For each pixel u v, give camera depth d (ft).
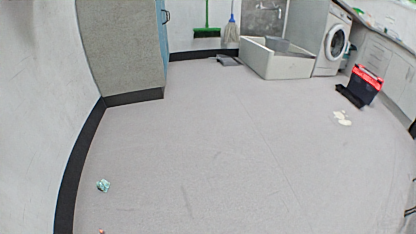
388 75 2.430
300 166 1.604
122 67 2.147
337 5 2.342
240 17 4.017
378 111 2.587
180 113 2.460
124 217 1.055
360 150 1.620
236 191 1.415
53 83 1.011
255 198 1.333
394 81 2.156
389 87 2.479
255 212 1.203
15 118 0.371
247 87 3.203
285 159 1.717
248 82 3.400
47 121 0.883
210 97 2.855
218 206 1.279
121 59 2.051
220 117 2.392
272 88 3.213
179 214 1.190
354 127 2.106
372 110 2.623
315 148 1.814
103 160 1.596
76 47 1.450
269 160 1.724
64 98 1.251
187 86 3.199
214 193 1.401
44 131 0.810
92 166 1.480
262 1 3.708
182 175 1.568
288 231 0.967
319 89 3.347
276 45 3.640
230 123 2.282
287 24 4.304
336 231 0.768
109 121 2.240
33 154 0.563
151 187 1.407
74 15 1.184
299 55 3.207
